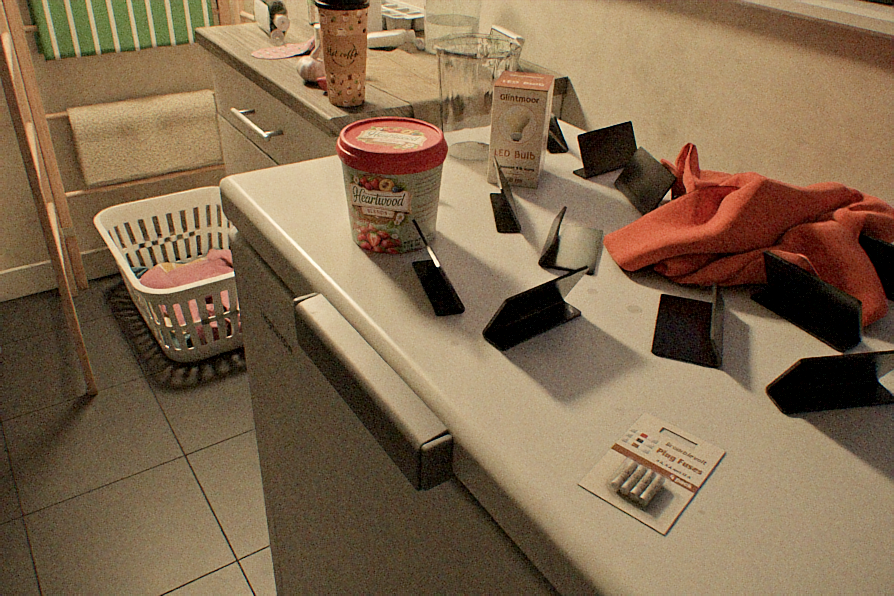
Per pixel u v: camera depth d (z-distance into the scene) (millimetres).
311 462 930
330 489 891
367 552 833
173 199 2315
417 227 714
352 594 931
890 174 930
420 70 1357
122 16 2016
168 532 1554
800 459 536
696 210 753
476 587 611
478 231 825
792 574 452
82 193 2201
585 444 541
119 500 1622
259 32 1565
